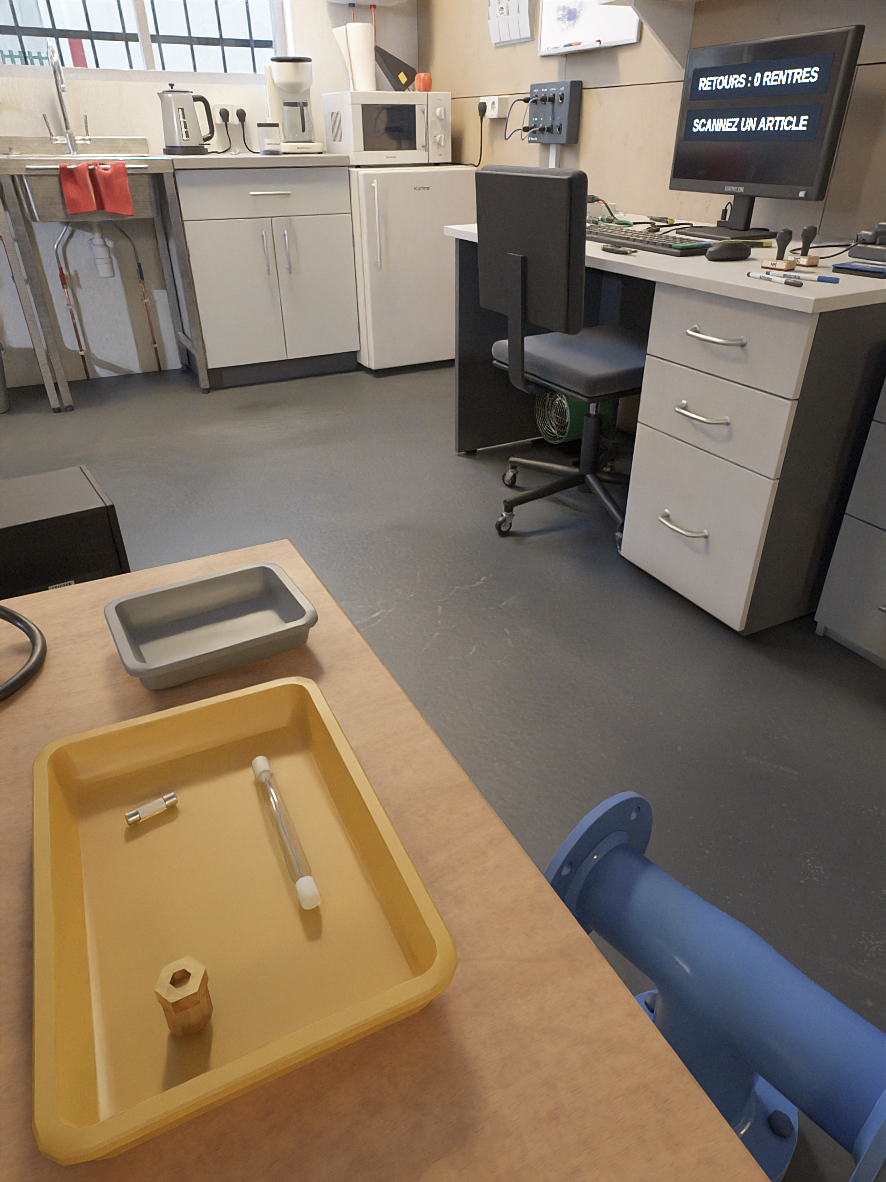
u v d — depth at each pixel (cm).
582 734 149.1
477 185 192.7
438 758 34.7
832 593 169.3
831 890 118.8
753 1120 86.5
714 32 222.9
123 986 25.4
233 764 34.1
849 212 199.6
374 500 244.7
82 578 150.6
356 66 323.3
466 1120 22.2
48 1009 22.9
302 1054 21.8
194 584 44.5
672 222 237.0
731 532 168.3
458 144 354.5
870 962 108.9
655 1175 21.1
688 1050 79.3
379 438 294.1
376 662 41.0
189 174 306.3
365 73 324.5
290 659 41.3
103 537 149.4
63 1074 21.7
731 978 75.0
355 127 324.4
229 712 35.1
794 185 187.9
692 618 184.1
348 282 352.8
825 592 170.9
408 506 240.6
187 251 319.6
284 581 44.5
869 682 162.6
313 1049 21.9
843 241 195.5
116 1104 22.4
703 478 171.9
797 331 142.4
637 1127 22.1
